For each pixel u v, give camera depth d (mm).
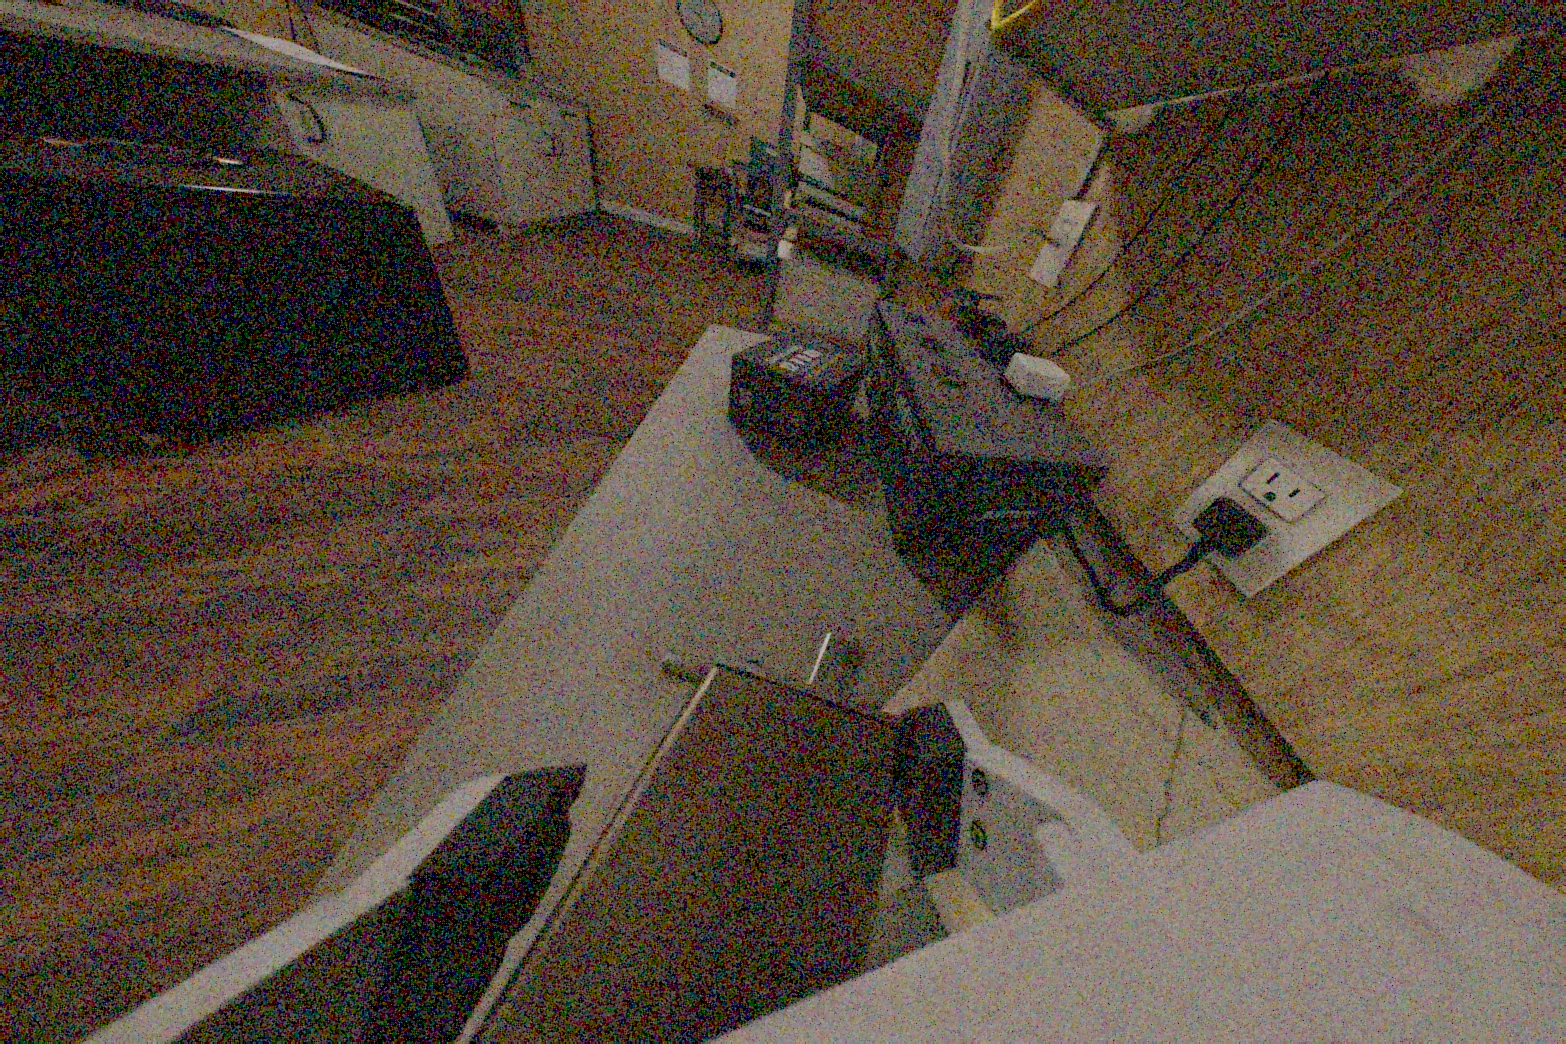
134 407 733
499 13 2402
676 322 2035
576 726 136
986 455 224
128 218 663
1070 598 255
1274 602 225
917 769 64
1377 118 216
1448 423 177
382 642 668
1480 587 162
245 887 459
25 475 671
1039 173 569
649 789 52
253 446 846
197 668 576
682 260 2885
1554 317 156
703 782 55
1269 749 229
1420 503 181
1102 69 321
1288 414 233
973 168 710
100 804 469
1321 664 203
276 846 486
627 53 2731
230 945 430
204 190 708
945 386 290
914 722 71
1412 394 188
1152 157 359
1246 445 247
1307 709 205
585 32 2614
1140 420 328
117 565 632
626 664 156
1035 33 311
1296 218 245
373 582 730
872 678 185
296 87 1146
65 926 409
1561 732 142
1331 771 194
